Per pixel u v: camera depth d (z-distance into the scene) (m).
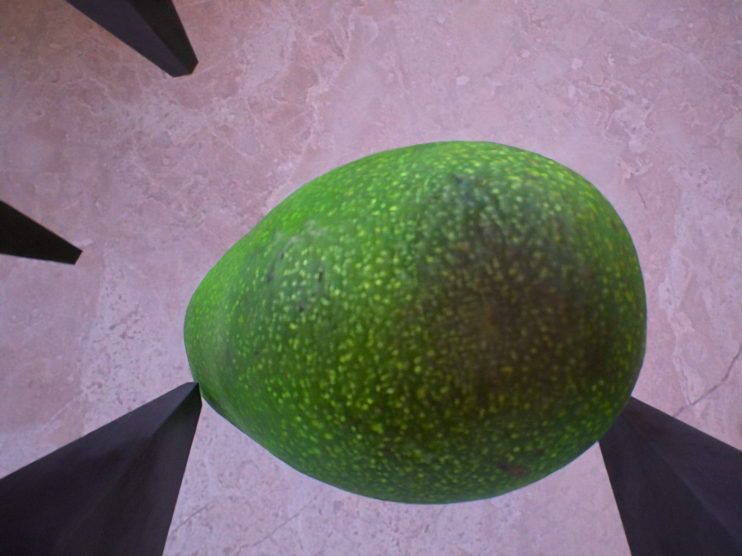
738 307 0.239
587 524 0.219
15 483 0.091
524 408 0.085
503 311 0.085
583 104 0.250
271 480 0.212
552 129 0.247
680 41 0.260
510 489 0.098
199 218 0.227
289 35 0.244
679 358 0.233
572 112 0.249
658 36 0.259
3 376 0.210
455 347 0.085
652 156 0.249
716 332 0.237
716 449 0.098
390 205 0.093
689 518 0.087
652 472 0.099
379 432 0.090
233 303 0.110
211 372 0.122
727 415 0.231
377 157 0.107
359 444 0.093
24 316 0.215
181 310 0.220
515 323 0.084
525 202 0.089
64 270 0.219
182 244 0.225
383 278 0.088
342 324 0.090
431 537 0.213
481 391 0.085
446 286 0.086
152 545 0.107
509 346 0.084
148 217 0.225
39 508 0.085
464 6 0.254
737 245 0.244
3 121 0.227
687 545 0.088
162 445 0.111
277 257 0.101
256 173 0.232
